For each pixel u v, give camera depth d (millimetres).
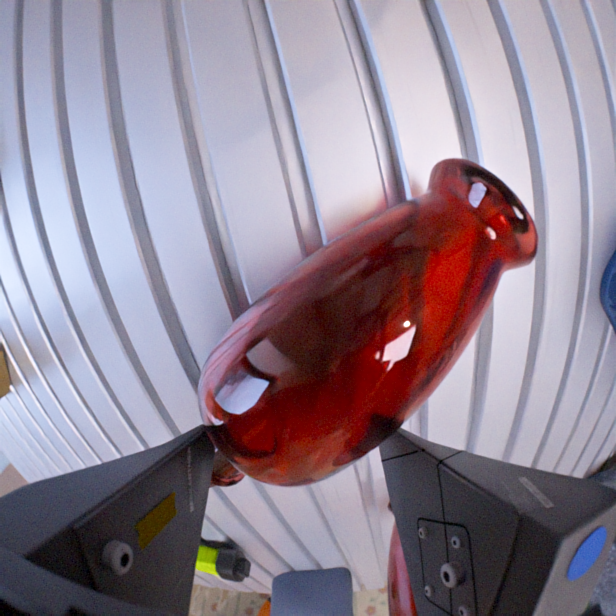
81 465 176
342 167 96
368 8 70
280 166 96
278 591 213
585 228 103
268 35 84
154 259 119
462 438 147
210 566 182
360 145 93
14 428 172
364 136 92
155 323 120
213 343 123
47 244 109
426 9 76
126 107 83
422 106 86
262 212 103
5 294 118
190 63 87
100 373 139
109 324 121
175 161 94
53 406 149
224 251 120
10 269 109
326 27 74
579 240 102
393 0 67
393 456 79
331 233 106
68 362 132
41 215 104
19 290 114
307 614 179
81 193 96
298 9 71
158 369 130
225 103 86
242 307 130
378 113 98
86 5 57
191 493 63
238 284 126
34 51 62
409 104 86
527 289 112
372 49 78
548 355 126
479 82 80
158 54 75
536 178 98
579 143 88
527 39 68
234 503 175
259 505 175
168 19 71
